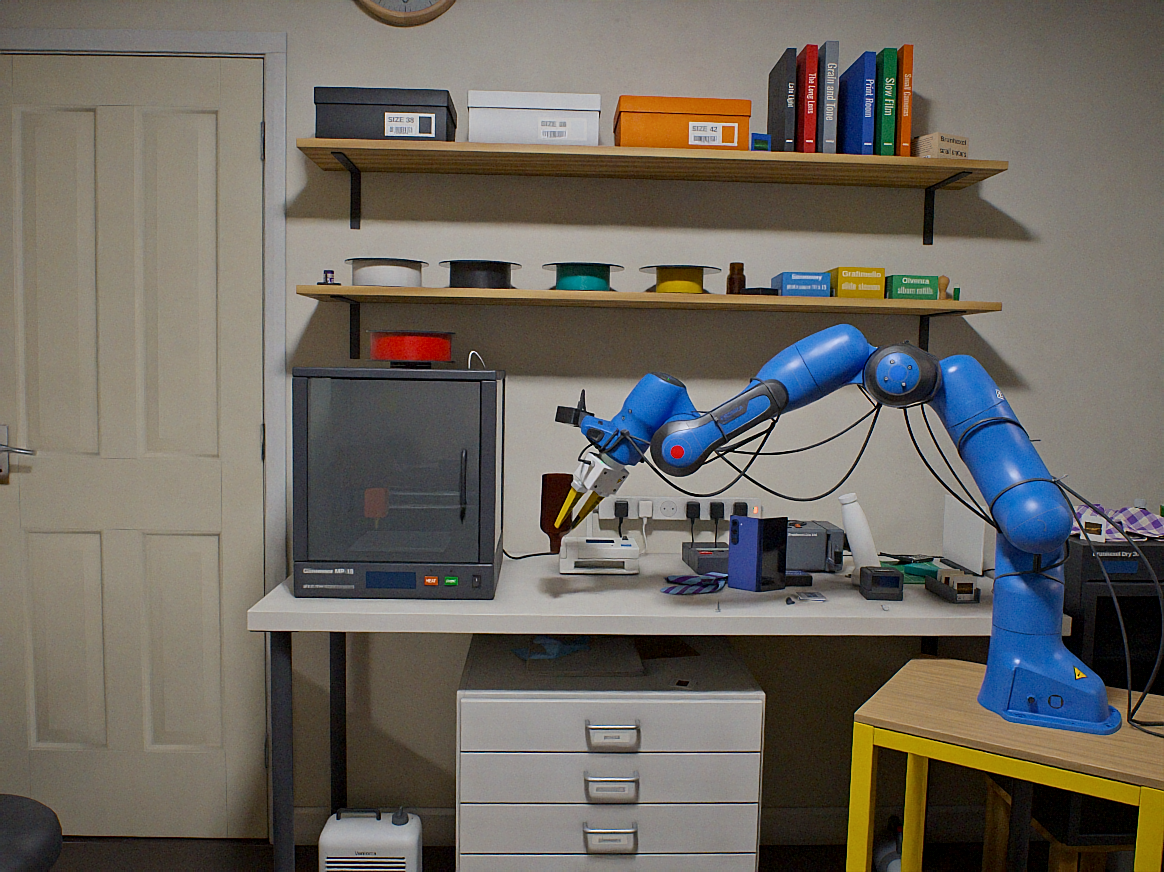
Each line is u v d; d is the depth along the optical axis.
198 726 2.348
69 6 2.196
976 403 1.520
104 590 2.309
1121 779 1.308
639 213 2.290
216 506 2.304
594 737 1.823
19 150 2.227
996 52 2.296
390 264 2.076
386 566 1.827
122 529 2.299
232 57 2.229
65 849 2.298
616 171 2.199
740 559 1.974
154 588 2.321
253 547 2.315
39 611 2.313
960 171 2.104
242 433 2.293
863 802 1.527
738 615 1.767
